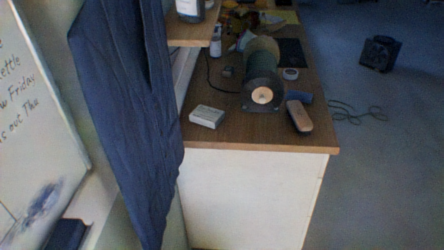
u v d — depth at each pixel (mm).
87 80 430
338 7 4654
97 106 457
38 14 407
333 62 3339
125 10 582
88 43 421
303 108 1132
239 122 1151
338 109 2686
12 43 353
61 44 459
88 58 421
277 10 2058
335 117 2601
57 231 428
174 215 1258
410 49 3533
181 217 1402
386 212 1875
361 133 2437
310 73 1415
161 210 814
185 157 1163
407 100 2765
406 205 1910
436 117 2569
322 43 3708
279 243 1518
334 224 1820
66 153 468
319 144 1049
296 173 1169
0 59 337
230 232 1489
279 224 1407
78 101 511
